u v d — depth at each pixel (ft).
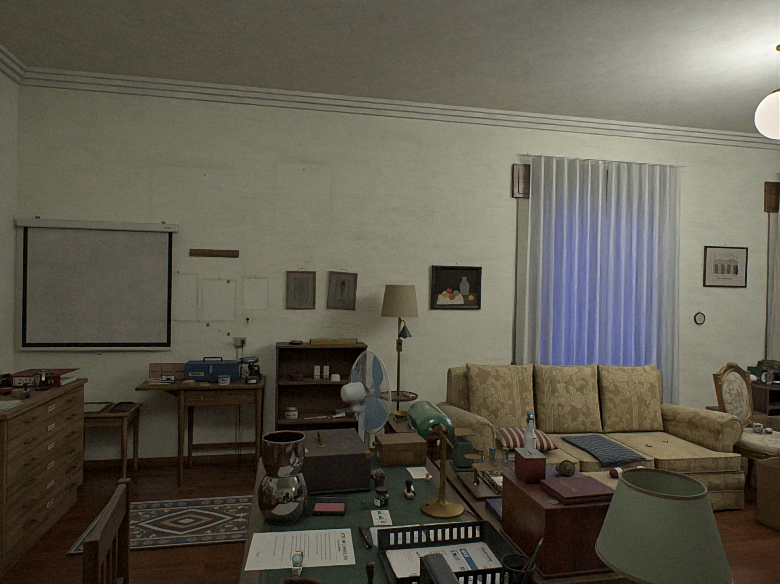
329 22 10.594
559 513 4.577
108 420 12.574
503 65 12.457
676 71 12.615
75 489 11.563
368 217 15.061
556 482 4.955
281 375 14.519
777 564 9.499
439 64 12.467
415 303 14.183
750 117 15.765
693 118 15.947
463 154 15.617
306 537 5.087
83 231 13.435
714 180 17.370
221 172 14.242
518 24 10.536
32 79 13.203
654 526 3.495
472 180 15.681
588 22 10.408
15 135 13.132
